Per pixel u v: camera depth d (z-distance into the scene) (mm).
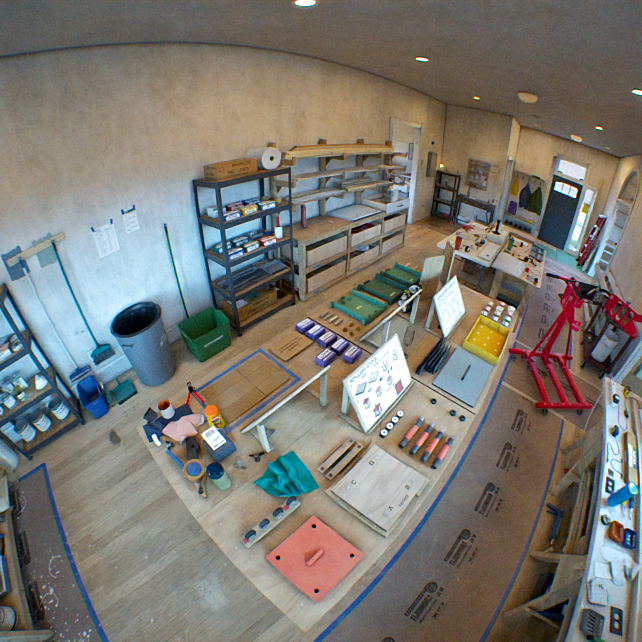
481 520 1614
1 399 1458
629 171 3159
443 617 1099
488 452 2074
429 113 4950
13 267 1460
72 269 1921
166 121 1944
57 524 1350
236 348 3104
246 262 3511
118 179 1908
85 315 2185
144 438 1285
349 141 3771
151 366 2470
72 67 1102
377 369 1437
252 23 1430
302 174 3309
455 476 1943
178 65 1688
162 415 1379
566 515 1465
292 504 1051
